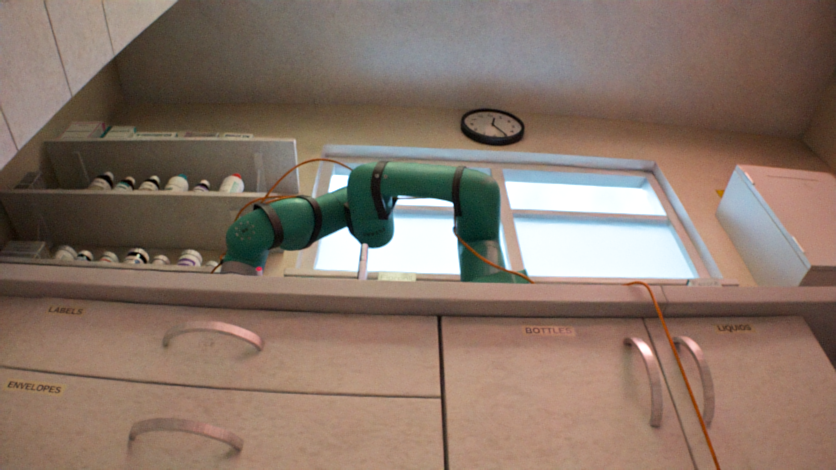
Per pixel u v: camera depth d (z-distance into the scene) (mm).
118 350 649
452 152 2059
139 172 1710
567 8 2014
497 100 2280
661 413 608
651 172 2120
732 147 2244
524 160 2086
